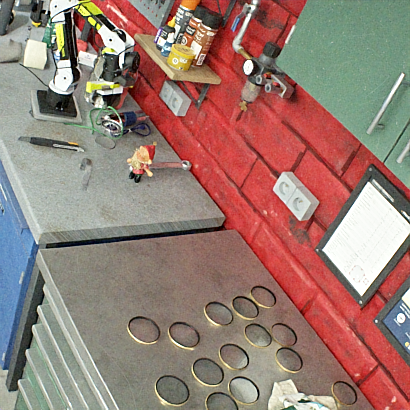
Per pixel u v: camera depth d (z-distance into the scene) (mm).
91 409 1270
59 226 1530
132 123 2090
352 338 1534
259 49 1764
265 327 1543
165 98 2095
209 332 1444
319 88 1249
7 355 1884
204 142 2004
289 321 1603
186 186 1947
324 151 1585
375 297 1471
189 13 1900
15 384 1966
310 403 1313
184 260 1634
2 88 1975
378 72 1118
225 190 1930
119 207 1707
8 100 1927
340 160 1541
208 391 1285
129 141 2031
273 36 1712
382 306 1451
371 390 1475
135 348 1304
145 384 1230
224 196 1936
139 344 1319
